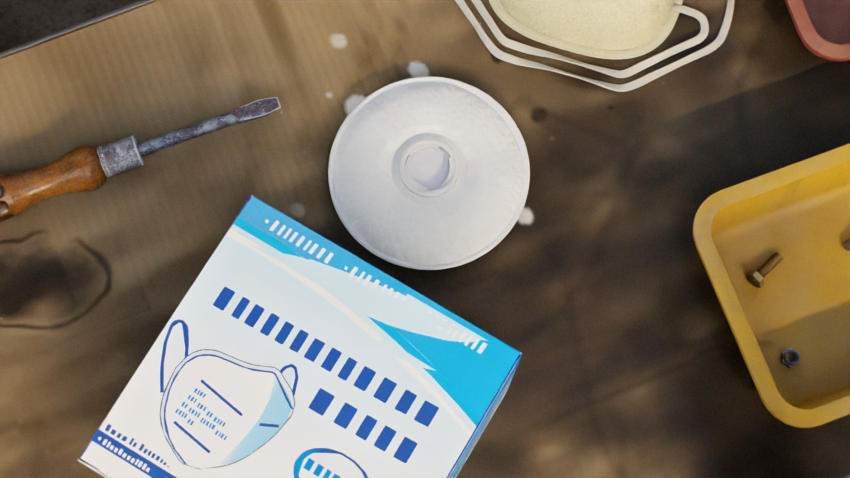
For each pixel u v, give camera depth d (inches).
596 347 34.35
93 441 29.16
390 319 29.80
